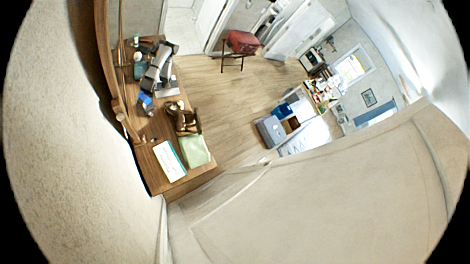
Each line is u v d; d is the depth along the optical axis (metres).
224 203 0.691
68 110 0.124
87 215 0.088
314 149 0.720
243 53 2.229
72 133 0.128
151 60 0.989
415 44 0.511
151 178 0.694
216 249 0.314
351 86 3.789
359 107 3.732
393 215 0.098
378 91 3.015
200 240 0.405
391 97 2.655
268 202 0.478
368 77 3.187
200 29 2.450
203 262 0.255
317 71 4.588
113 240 0.112
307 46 4.126
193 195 1.240
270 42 3.124
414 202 0.071
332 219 0.217
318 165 0.521
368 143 0.373
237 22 2.011
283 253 0.202
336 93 3.859
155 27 1.377
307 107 3.554
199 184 1.581
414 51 0.614
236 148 2.036
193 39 2.541
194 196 1.178
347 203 0.228
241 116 2.319
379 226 0.107
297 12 2.296
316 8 2.105
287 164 0.799
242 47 2.048
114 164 0.319
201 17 2.356
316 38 3.760
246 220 0.423
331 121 4.118
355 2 1.555
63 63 0.101
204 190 1.248
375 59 2.781
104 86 0.405
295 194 0.426
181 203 1.126
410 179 0.114
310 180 0.452
